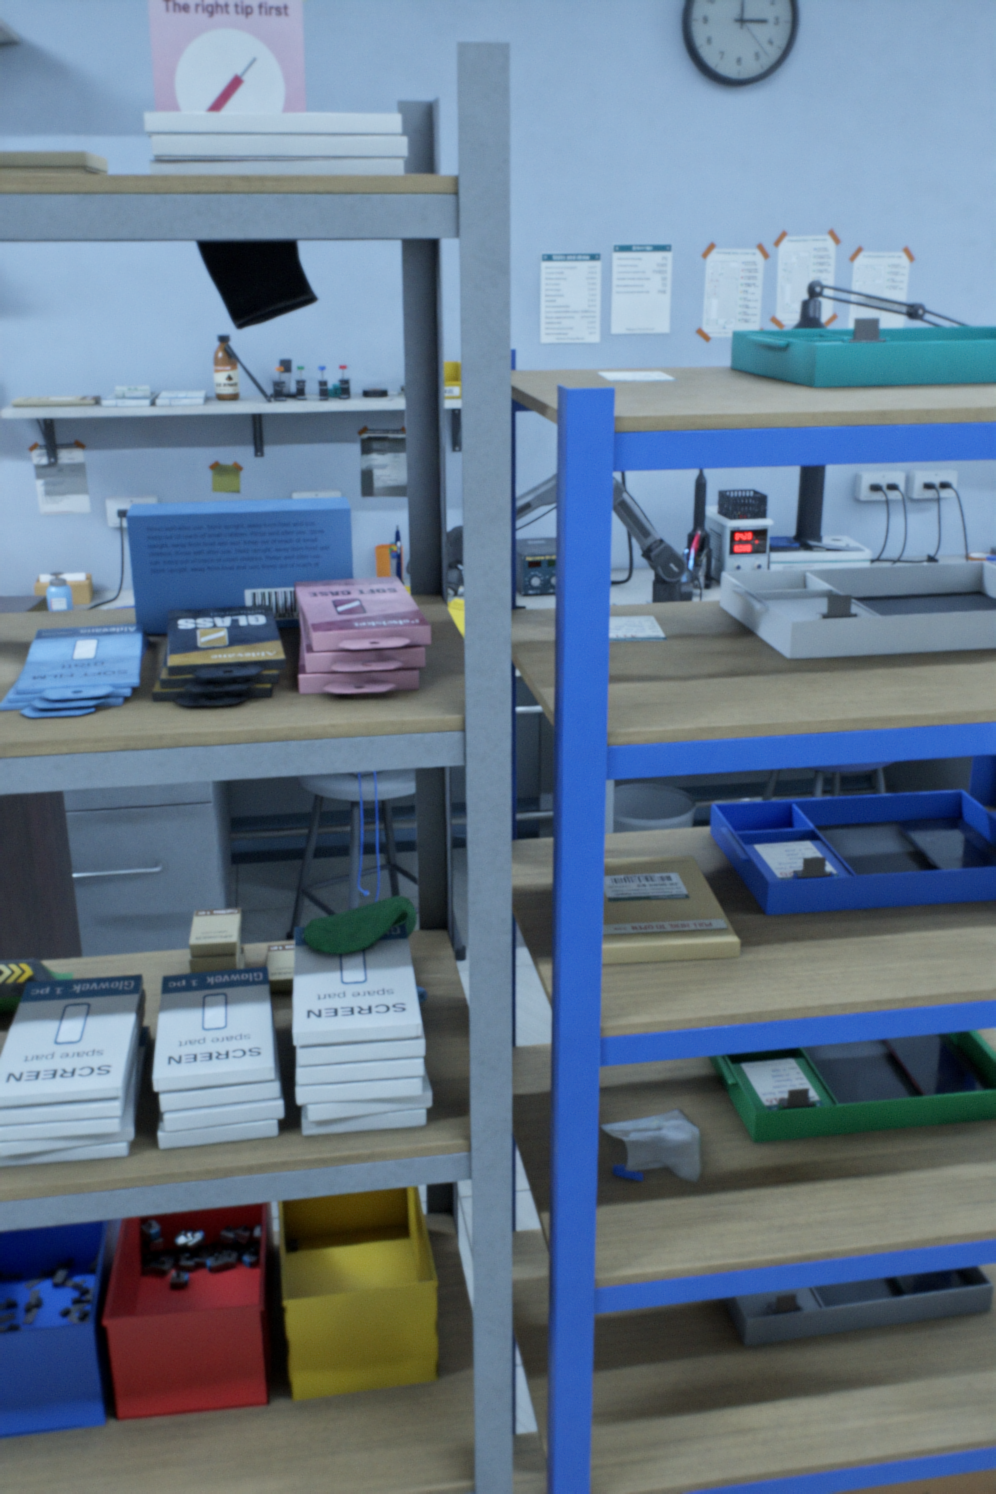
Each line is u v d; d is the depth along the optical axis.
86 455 3.377
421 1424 1.367
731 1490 1.359
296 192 0.910
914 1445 1.389
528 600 3.365
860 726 1.107
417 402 1.350
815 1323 1.521
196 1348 1.356
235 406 3.185
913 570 1.461
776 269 3.502
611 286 3.447
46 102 3.114
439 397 1.338
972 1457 1.399
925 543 3.814
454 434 3.500
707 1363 1.492
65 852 2.492
